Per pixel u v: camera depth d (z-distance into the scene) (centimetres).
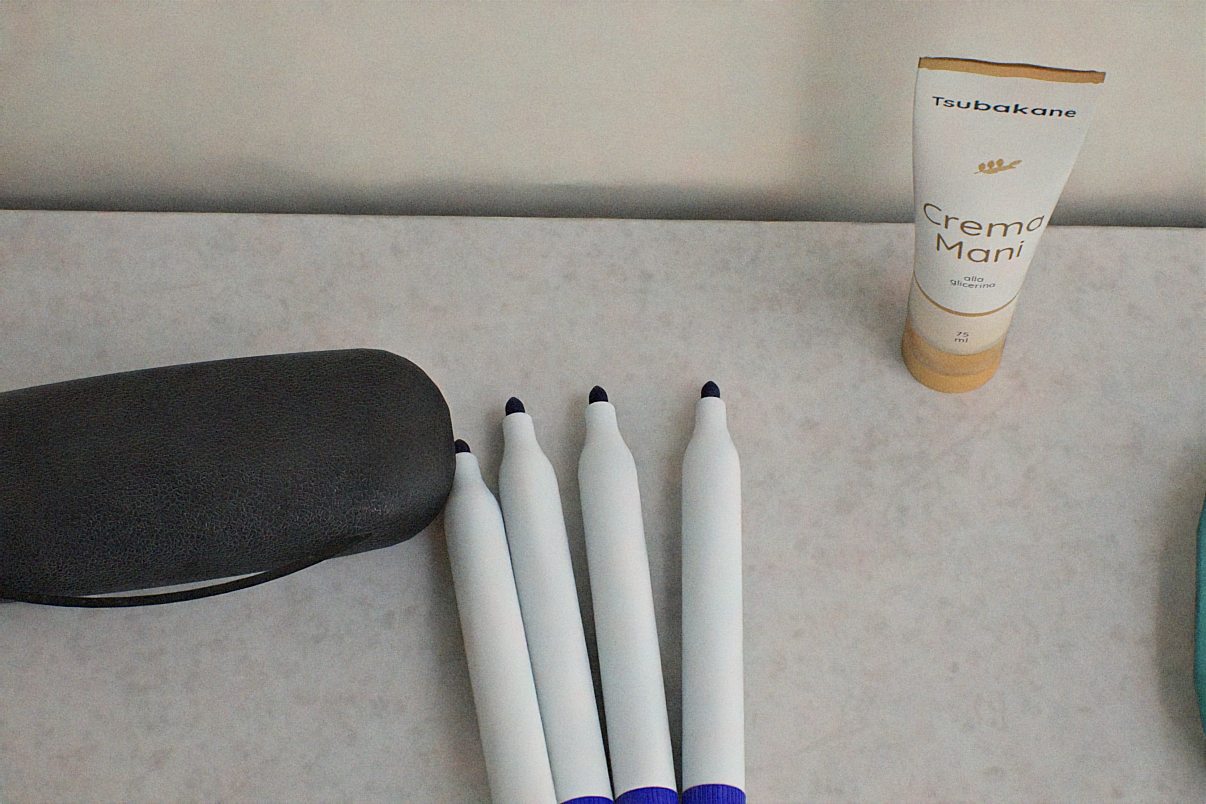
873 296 82.8
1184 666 77.1
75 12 78.2
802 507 79.4
